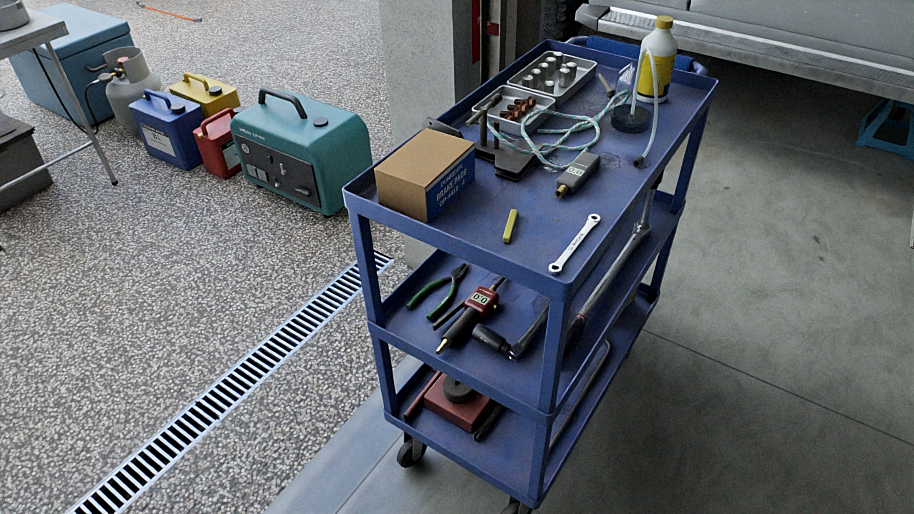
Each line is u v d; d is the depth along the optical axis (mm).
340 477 1534
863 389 1697
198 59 3524
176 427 1651
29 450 1597
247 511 1468
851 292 1989
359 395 1724
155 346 1872
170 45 3700
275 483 1524
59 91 2848
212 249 2220
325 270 2123
